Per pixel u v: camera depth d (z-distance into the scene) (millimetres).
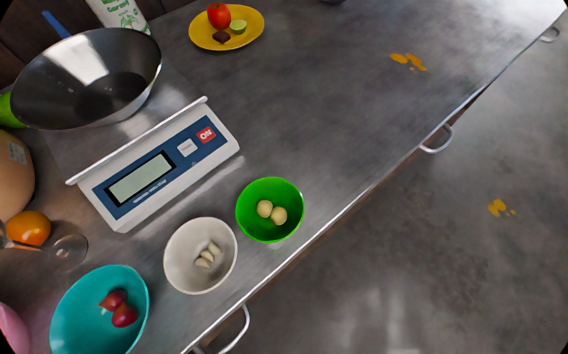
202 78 502
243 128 436
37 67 356
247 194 336
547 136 1332
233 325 973
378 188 1079
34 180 389
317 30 563
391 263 1059
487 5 585
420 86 468
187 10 625
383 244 1098
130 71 407
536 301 970
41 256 343
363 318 967
